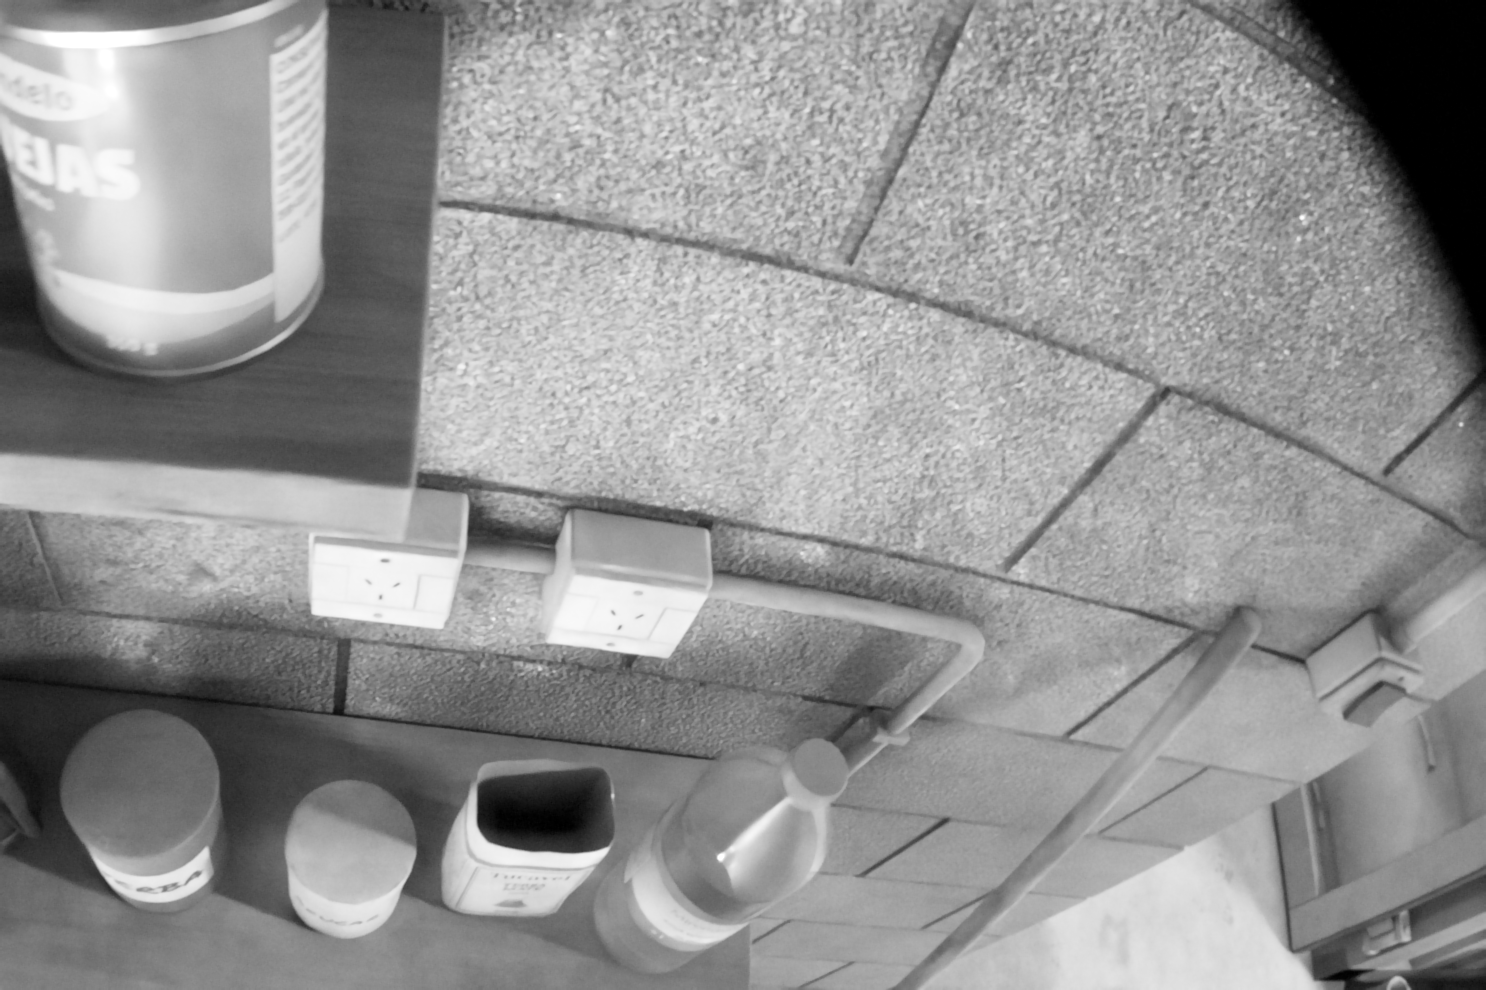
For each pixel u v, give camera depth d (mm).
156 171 192
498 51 338
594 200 399
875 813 960
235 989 818
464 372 512
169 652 837
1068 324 389
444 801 873
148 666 864
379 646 790
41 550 720
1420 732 1340
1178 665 624
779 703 787
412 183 282
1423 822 1314
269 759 885
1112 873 1034
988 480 505
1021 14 259
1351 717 526
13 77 177
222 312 235
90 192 199
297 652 813
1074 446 461
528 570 631
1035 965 1696
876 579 615
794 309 431
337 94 299
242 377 254
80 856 854
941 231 367
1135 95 268
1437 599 435
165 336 238
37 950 826
